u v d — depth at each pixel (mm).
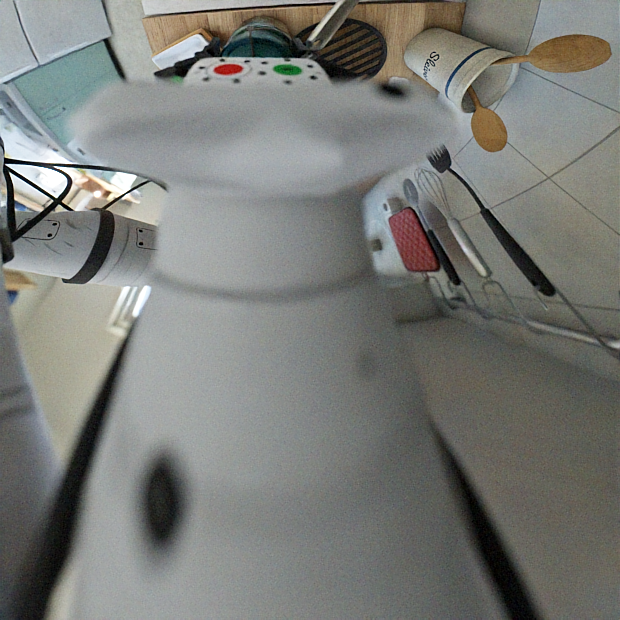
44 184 735
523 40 158
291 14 321
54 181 830
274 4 326
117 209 1138
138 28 1359
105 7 1322
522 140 122
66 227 66
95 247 58
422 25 304
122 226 97
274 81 120
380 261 247
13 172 92
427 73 257
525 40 154
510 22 181
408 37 315
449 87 203
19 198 433
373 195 525
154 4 344
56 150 744
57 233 55
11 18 608
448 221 132
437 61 237
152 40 363
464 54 199
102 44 1298
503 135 128
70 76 977
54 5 871
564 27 95
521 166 104
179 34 353
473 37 265
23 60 658
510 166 120
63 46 924
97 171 890
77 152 825
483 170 163
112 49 1459
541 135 98
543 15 123
